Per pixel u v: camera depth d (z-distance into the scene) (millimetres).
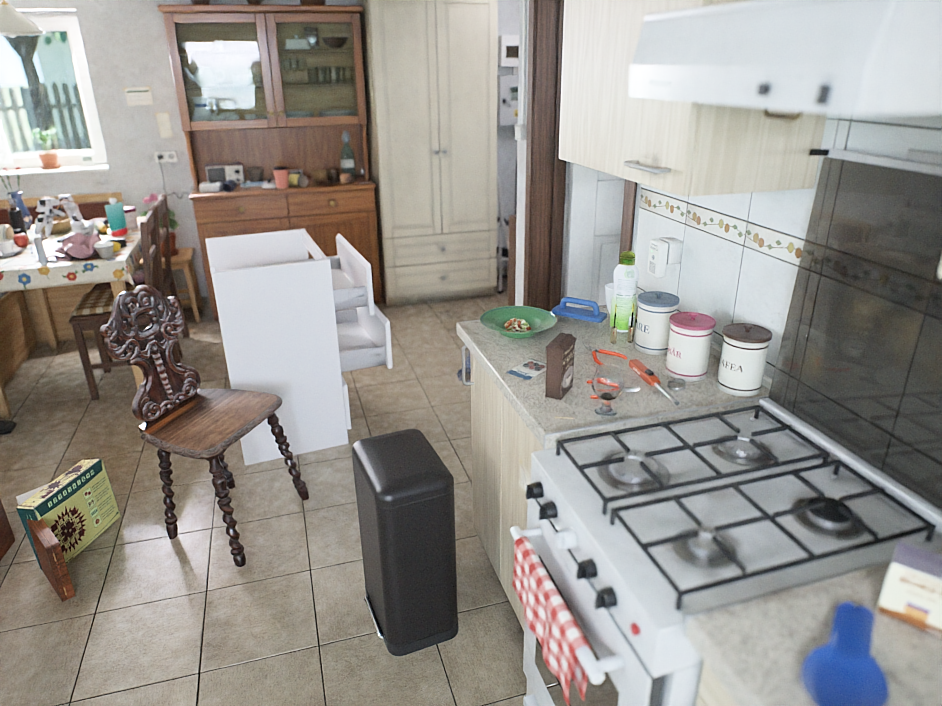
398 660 1892
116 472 2788
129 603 2101
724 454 1349
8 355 3645
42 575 2218
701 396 1532
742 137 1275
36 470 2805
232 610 2072
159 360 2317
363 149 4393
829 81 734
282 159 4502
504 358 1742
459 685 1813
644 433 1436
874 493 1169
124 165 4248
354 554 2308
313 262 2626
